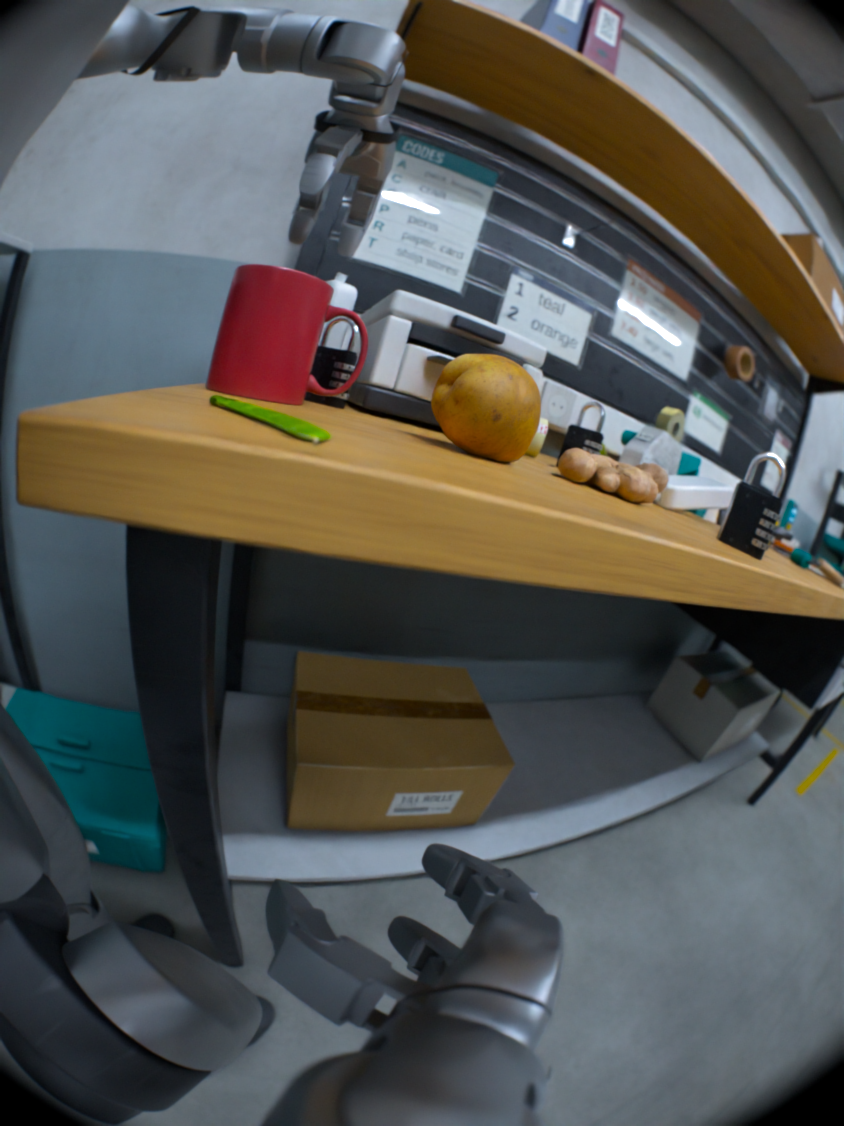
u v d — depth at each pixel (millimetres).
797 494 1344
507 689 1196
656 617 1285
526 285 709
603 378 833
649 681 1444
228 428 129
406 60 409
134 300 565
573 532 155
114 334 578
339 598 922
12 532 636
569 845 878
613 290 753
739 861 784
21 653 675
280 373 266
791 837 844
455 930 611
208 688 195
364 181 307
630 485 313
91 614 766
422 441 266
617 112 415
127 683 855
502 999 66
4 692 654
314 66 152
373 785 567
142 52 89
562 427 812
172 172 474
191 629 170
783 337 947
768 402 912
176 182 487
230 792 609
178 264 565
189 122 428
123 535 730
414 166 559
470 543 144
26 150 300
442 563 144
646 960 514
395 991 77
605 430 854
